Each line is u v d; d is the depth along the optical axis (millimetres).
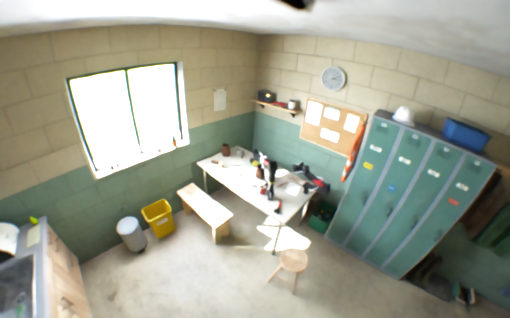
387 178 1557
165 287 1665
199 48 1931
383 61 1577
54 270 972
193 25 1706
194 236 2327
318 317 1474
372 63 1666
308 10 752
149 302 1483
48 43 864
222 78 2364
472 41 553
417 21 628
